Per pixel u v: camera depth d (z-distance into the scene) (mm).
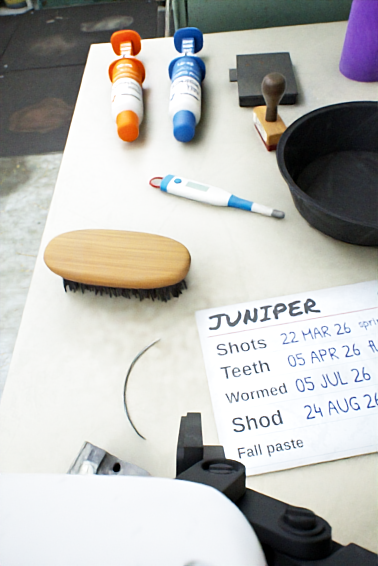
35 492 61
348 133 409
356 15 461
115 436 271
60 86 2345
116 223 391
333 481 246
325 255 349
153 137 469
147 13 2870
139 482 69
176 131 436
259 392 280
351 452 253
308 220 361
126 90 465
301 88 508
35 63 2540
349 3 626
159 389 288
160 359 302
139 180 426
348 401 272
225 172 423
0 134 2095
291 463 252
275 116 427
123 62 502
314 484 246
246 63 525
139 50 577
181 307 328
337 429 261
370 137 409
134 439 269
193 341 309
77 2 3075
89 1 3072
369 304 315
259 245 361
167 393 286
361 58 485
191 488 67
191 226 381
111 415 280
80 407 285
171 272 303
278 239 364
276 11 632
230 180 415
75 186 428
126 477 71
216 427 270
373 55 478
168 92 526
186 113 440
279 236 366
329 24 607
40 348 315
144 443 267
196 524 54
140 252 314
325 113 394
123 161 447
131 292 341
